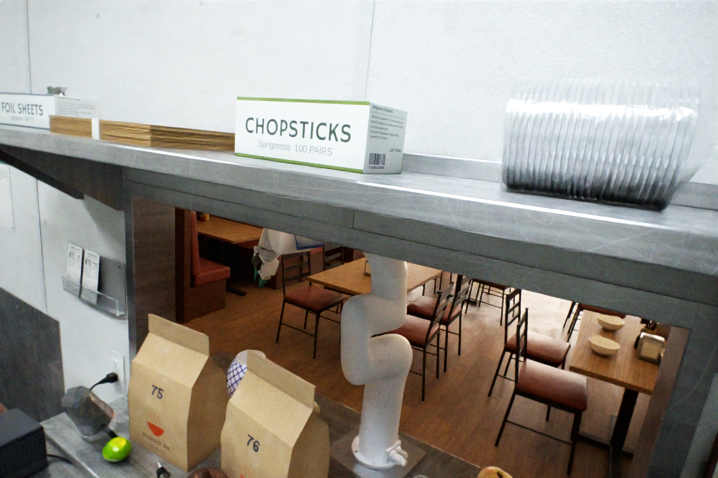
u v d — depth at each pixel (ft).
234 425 2.856
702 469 1.818
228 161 1.632
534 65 1.921
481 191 1.405
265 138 1.947
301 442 2.622
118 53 3.458
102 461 3.148
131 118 3.496
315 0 2.446
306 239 4.137
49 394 5.154
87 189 3.468
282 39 2.605
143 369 3.229
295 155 1.865
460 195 1.190
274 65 2.665
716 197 1.632
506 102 2.004
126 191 3.664
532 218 1.095
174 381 3.092
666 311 1.794
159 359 3.224
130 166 1.951
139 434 3.324
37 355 5.160
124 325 4.032
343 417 3.959
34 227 4.702
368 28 2.294
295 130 1.845
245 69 2.791
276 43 2.632
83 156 2.144
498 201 1.137
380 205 1.315
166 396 3.113
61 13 3.811
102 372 4.394
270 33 2.644
